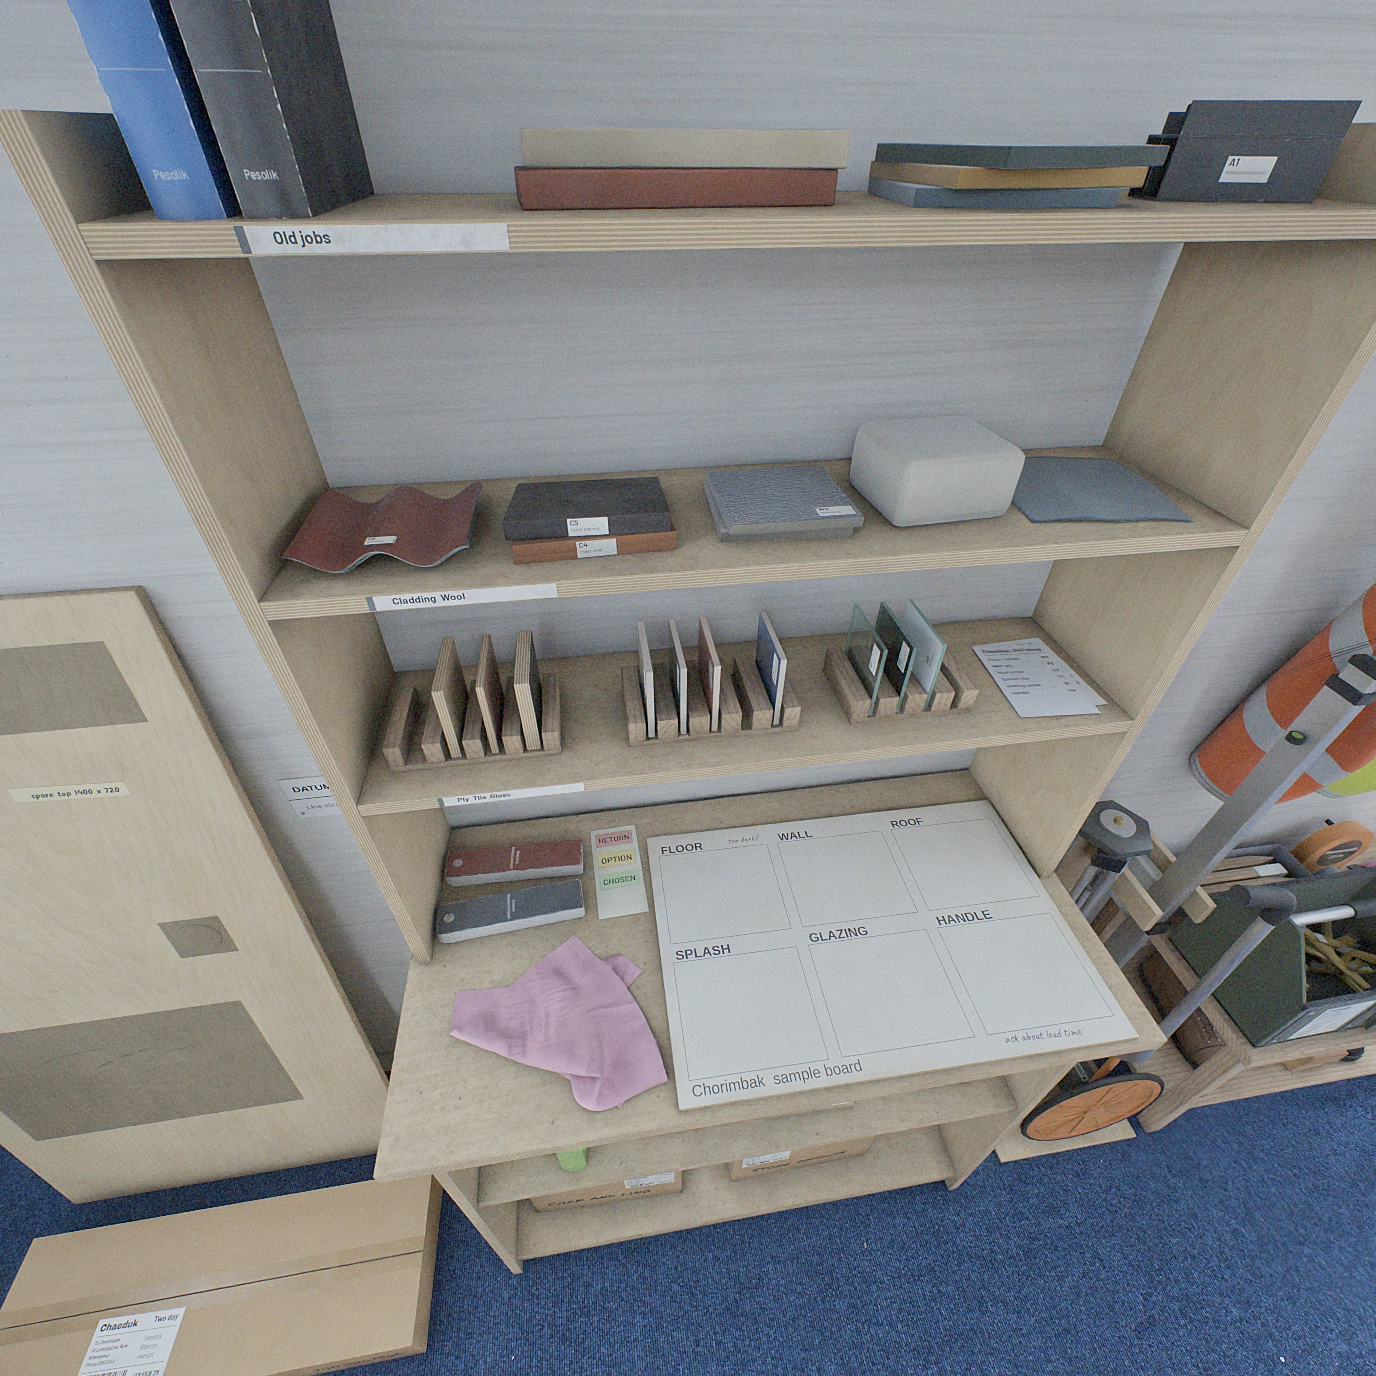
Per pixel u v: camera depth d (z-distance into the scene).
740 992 0.897
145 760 0.889
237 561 0.527
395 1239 1.323
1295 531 0.997
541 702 0.824
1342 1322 1.311
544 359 0.694
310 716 0.634
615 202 0.464
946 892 1.016
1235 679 1.197
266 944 1.107
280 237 0.403
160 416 0.454
